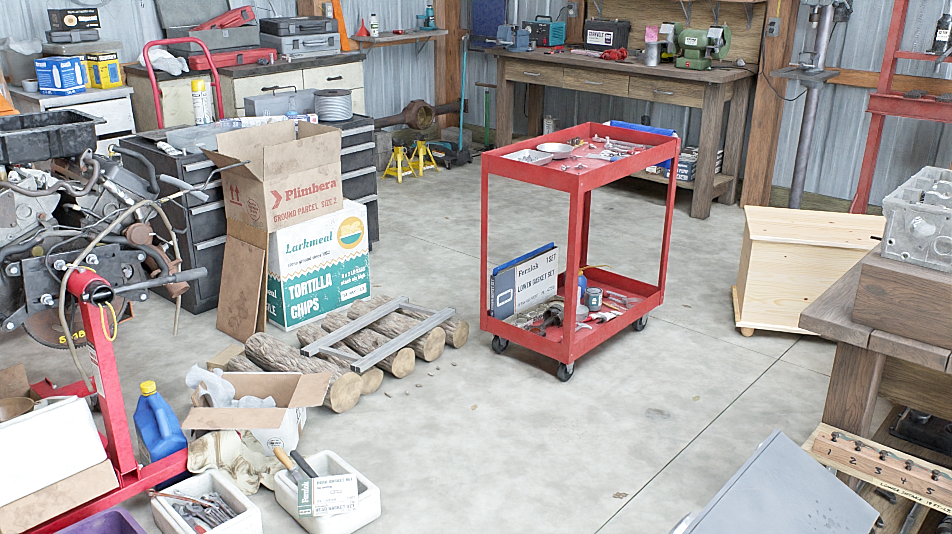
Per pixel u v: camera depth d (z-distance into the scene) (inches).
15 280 83.42
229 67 181.41
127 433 88.52
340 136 135.50
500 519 94.07
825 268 129.83
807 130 179.81
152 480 92.56
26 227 83.77
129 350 131.54
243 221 133.01
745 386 122.33
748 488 20.36
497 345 129.98
